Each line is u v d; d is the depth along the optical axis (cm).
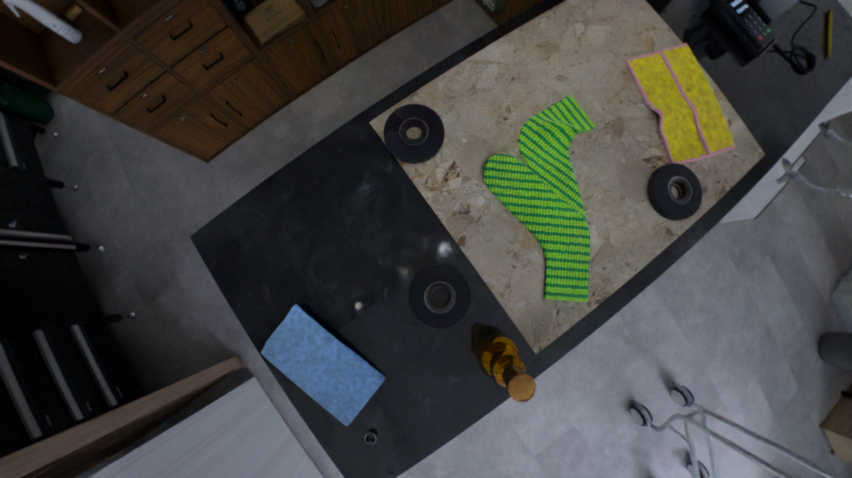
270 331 37.4
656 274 37.7
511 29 40.8
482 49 40.5
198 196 141.3
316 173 39.1
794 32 41.3
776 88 40.2
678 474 128.1
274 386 133.3
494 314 37.4
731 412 130.4
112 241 139.7
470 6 149.5
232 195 141.2
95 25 72.8
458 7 149.4
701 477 118.2
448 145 39.2
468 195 38.6
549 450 130.1
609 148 39.1
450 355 37.0
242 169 142.3
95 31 72.6
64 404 86.4
